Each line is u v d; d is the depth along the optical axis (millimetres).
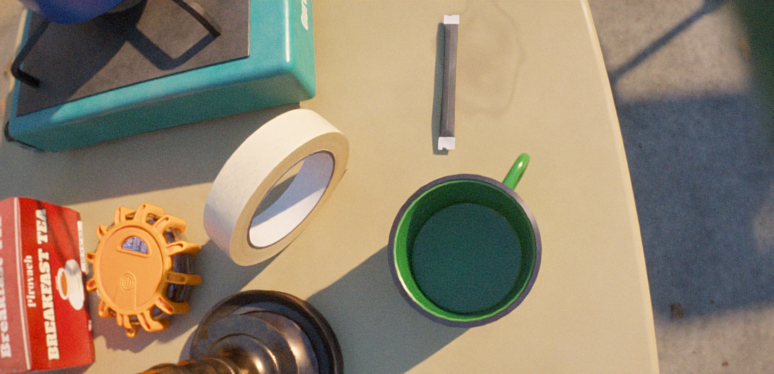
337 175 369
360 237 377
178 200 405
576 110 374
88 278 404
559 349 341
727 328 960
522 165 303
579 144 368
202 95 351
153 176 414
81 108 352
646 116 1078
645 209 1038
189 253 379
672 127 1064
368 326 363
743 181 1015
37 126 359
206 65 339
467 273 357
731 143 1036
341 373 354
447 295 356
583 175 363
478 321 277
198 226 398
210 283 387
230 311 371
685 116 1064
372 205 381
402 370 354
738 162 1025
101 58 356
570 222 358
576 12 389
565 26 388
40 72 365
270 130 293
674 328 979
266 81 344
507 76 386
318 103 404
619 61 1111
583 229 355
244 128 409
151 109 360
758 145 1025
